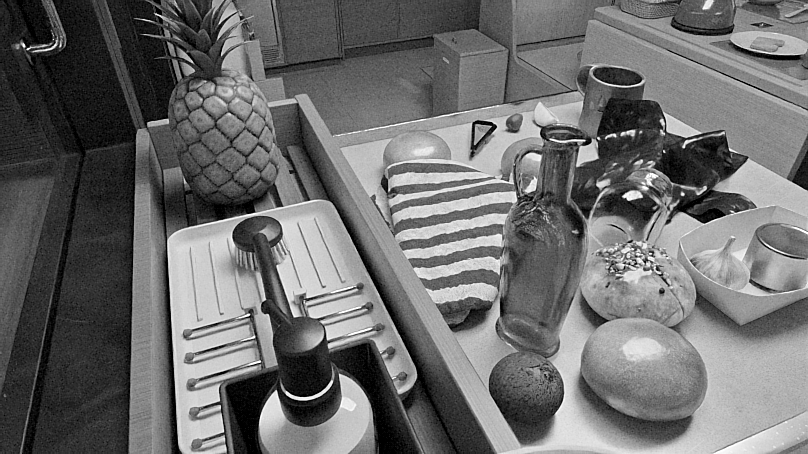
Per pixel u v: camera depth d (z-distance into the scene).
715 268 0.535
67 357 0.426
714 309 0.533
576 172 0.675
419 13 3.664
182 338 0.484
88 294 0.484
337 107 3.060
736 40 1.544
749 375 0.470
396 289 0.470
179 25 0.536
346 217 0.612
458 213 0.602
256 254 0.514
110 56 0.645
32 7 0.591
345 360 0.354
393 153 0.708
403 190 0.649
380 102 3.107
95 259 0.523
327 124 2.889
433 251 0.566
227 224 0.608
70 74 0.640
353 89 3.264
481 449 0.354
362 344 0.352
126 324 0.454
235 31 1.889
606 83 0.769
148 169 0.631
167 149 0.730
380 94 3.198
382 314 0.495
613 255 0.517
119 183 0.634
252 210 0.690
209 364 0.466
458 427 0.391
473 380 0.374
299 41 3.373
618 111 0.777
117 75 0.660
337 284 0.545
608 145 0.729
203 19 0.545
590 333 0.511
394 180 0.657
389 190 0.656
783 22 1.727
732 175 0.732
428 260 0.556
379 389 0.351
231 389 0.331
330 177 0.650
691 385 0.414
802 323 0.517
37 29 0.603
